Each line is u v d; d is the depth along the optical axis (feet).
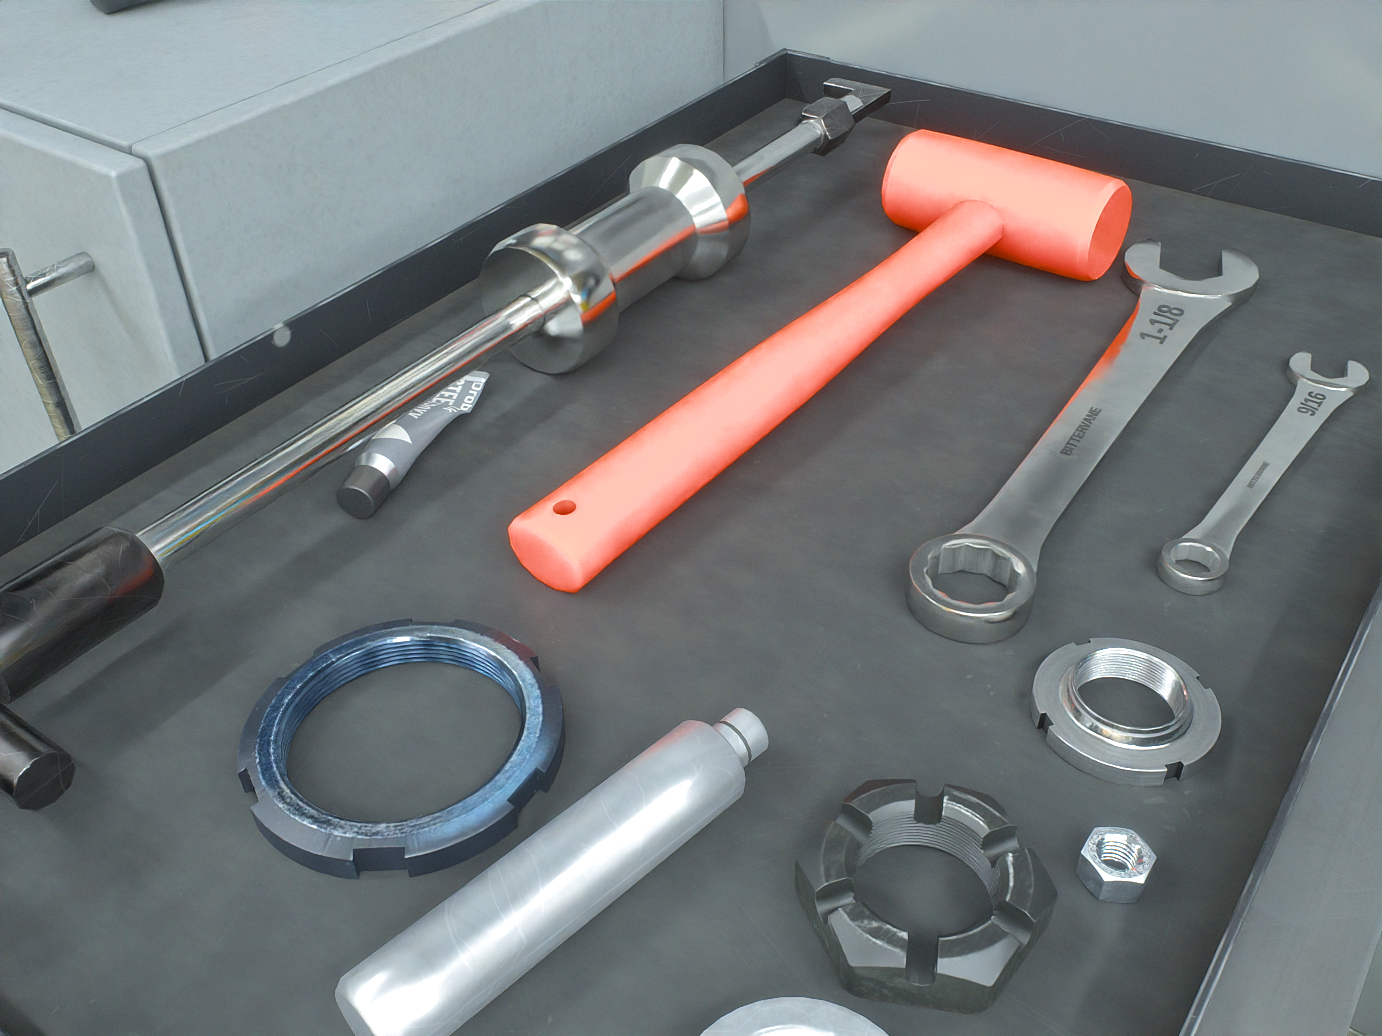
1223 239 2.182
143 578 1.369
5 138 1.911
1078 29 2.408
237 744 1.337
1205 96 2.337
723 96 2.533
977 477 1.672
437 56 2.191
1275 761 1.292
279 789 1.238
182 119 1.912
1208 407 1.788
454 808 1.216
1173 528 1.583
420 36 2.186
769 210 2.303
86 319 2.072
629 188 2.045
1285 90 2.252
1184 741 1.283
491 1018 1.090
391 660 1.411
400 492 1.671
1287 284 2.056
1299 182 2.206
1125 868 1.196
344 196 2.132
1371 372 1.850
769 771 1.295
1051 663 1.372
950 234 1.974
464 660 1.408
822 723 1.344
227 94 1.989
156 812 1.269
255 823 1.256
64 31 2.245
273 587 1.529
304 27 2.236
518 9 2.311
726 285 2.089
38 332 1.914
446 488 1.675
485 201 2.418
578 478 1.542
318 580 1.537
